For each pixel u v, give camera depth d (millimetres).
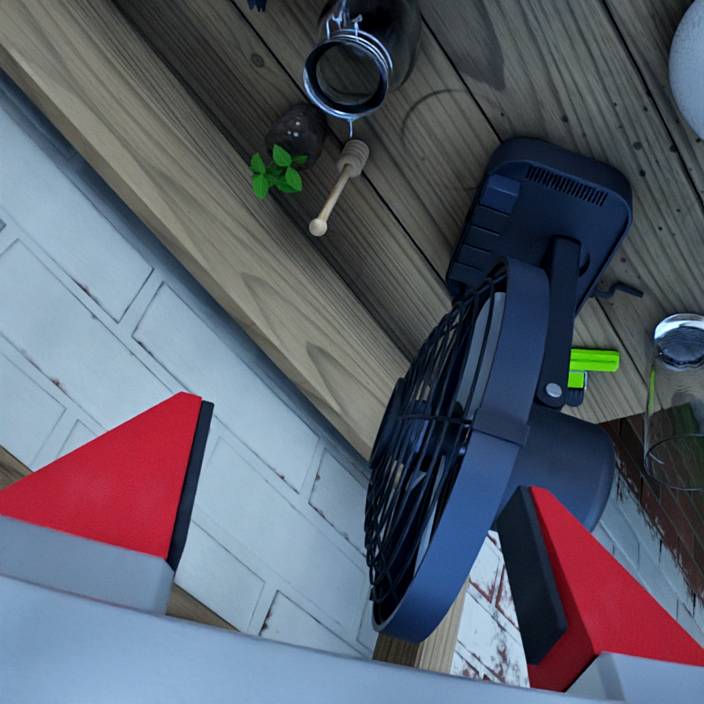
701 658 96
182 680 54
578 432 434
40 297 532
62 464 89
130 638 55
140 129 562
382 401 716
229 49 581
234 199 626
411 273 693
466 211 631
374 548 495
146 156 560
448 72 549
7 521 75
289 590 650
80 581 72
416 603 368
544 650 100
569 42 509
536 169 545
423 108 575
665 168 555
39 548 74
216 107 622
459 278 614
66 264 557
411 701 59
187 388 621
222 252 599
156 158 568
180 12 568
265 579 632
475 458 345
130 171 544
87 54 538
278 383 708
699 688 88
